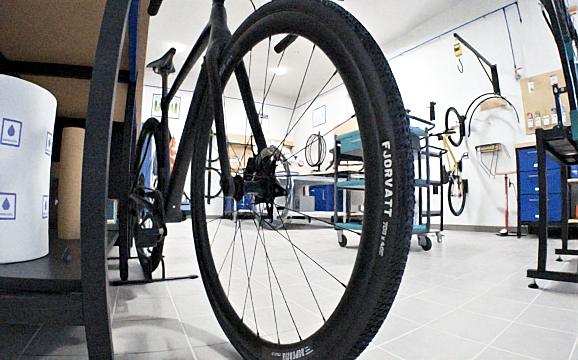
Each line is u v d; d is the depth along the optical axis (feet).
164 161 3.483
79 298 1.193
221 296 2.269
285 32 1.648
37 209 1.568
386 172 1.058
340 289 3.862
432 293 3.438
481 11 10.679
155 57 17.667
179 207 3.310
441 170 8.319
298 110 25.243
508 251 5.942
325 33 1.329
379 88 1.084
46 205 1.715
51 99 1.684
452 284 3.757
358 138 7.429
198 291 3.580
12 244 1.330
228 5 12.983
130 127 3.829
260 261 5.828
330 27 1.296
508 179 9.948
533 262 4.499
